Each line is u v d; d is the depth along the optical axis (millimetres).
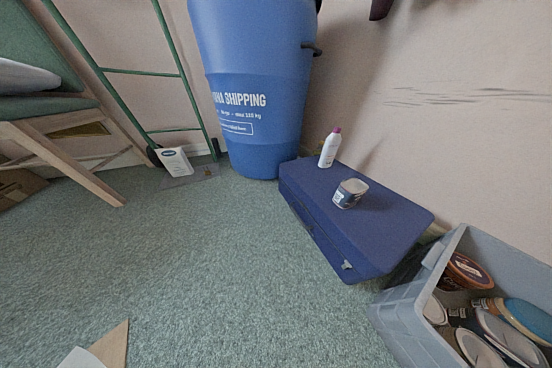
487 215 346
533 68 253
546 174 268
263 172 735
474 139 334
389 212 380
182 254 426
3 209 539
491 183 328
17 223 494
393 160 511
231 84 458
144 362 256
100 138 746
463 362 161
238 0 326
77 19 516
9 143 612
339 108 669
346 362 266
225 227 516
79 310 311
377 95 502
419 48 376
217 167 905
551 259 286
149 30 610
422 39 367
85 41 551
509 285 306
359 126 598
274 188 740
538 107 258
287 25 375
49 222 503
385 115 495
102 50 583
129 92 694
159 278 370
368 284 378
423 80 386
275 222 546
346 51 563
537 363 228
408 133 448
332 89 677
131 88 689
